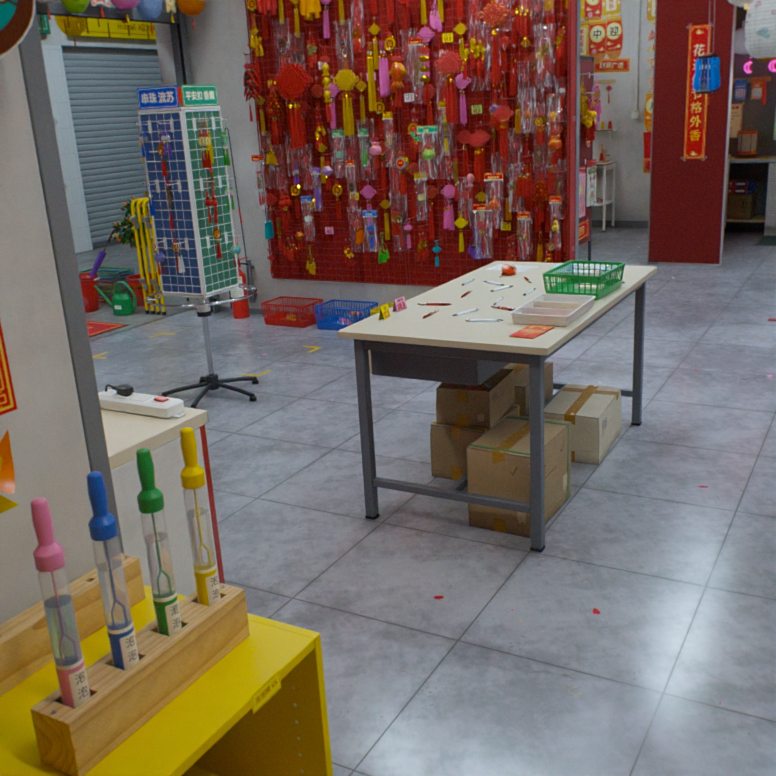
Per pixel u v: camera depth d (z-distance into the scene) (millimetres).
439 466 3798
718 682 2394
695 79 5236
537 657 2546
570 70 5326
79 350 1433
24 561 1382
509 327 3142
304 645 1334
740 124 9790
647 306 6669
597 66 10337
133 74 11797
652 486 3611
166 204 4684
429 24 5777
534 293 3671
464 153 5875
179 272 4672
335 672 2530
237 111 6697
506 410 3847
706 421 4286
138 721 1167
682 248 8141
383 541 3279
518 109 5617
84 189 11279
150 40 11870
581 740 2207
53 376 1395
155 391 5259
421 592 2921
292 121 6196
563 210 5709
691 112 7768
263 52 6435
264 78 6495
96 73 11260
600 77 10360
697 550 3088
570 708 2325
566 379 5047
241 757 1520
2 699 1247
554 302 3332
